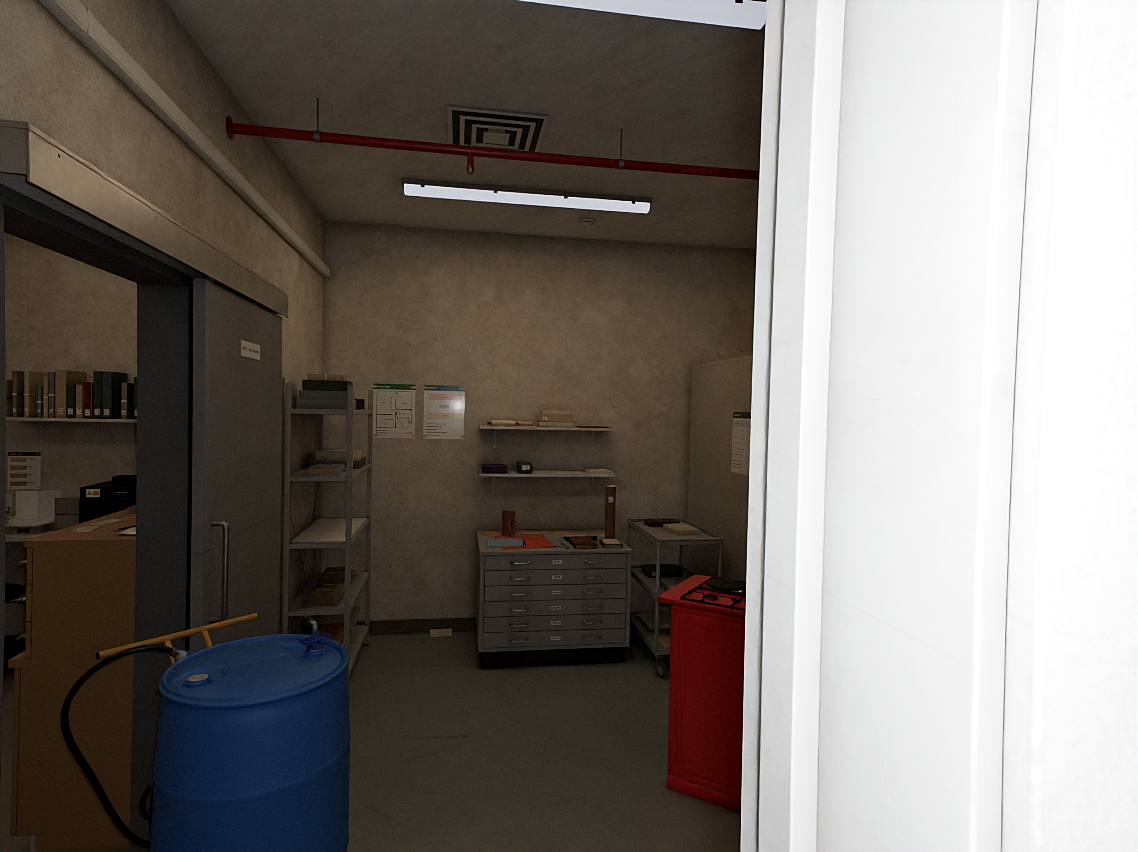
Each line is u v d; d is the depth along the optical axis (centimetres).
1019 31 18.6
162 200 217.5
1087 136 17.7
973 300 19.3
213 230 261.5
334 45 242.3
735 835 265.4
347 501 373.0
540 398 499.7
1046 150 18.1
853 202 25.2
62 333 446.2
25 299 442.2
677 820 273.7
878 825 23.3
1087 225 17.8
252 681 184.8
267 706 178.3
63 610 244.3
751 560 33.2
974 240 19.3
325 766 189.2
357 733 339.3
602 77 259.5
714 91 269.0
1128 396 18.2
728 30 226.8
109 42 177.8
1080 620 18.1
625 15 219.4
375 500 482.3
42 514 422.1
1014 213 18.8
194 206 243.1
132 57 198.2
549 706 373.5
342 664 199.4
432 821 269.5
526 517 500.8
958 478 19.7
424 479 487.5
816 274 26.3
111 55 178.9
